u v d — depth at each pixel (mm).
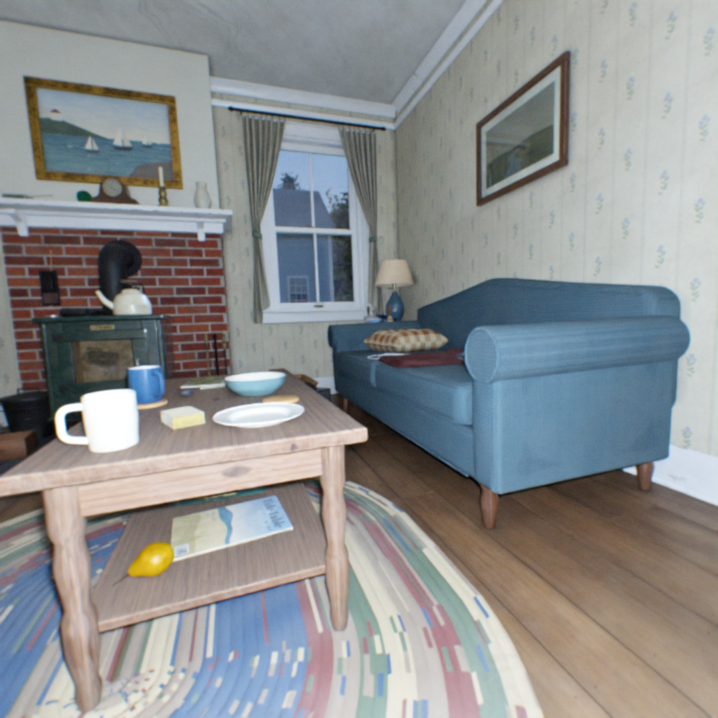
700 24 1284
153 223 2703
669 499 1371
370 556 1091
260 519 1011
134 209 2523
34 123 2431
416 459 1847
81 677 665
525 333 1072
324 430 755
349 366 2336
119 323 2200
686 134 1345
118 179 2603
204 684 724
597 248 1698
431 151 2967
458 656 760
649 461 1312
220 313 2927
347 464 1814
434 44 2707
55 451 685
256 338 3318
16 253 2488
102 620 690
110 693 714
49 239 2537
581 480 1552
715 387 1316
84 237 2600
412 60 2870
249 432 760
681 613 859
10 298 2744
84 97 2516
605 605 890
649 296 1317
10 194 2345
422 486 1549
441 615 867
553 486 1507
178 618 886
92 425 657
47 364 2107
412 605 899
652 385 1284
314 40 2629
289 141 3304
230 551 885
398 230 3632
